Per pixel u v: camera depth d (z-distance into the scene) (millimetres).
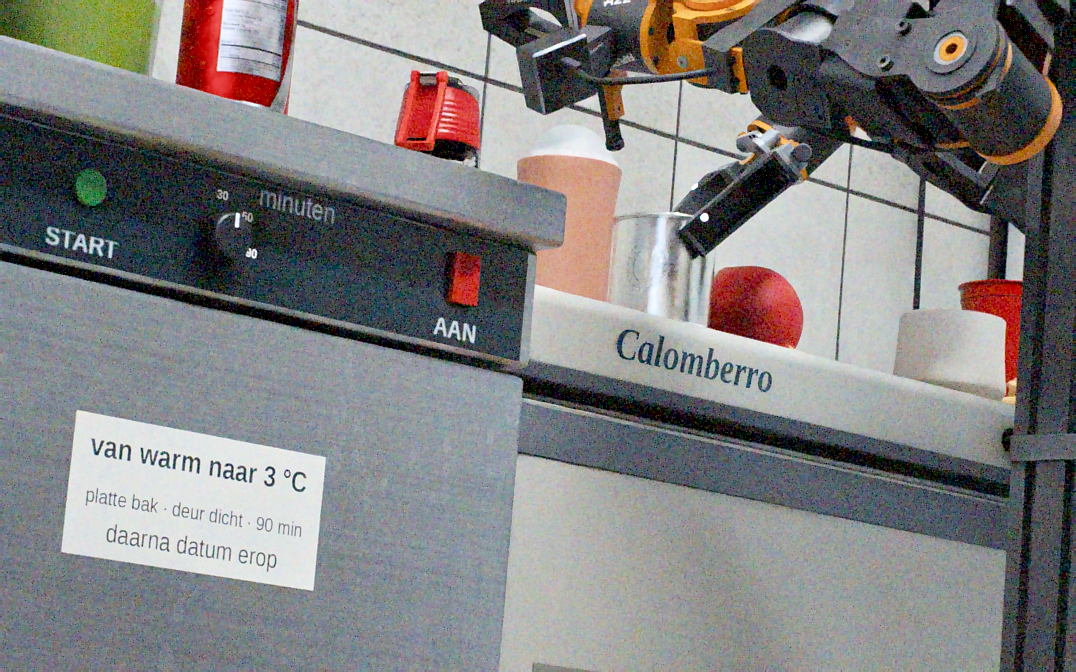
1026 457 1985
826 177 3178
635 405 2055
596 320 2018
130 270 1685
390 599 1794
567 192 2272
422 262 1826
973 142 1841
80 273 1683
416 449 1815
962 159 2212
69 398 1654
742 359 2108
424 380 1822
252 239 1743
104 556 1661
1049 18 1853
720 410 2088
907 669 2207
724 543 2090
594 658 2002
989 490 2301
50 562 1639
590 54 1987
